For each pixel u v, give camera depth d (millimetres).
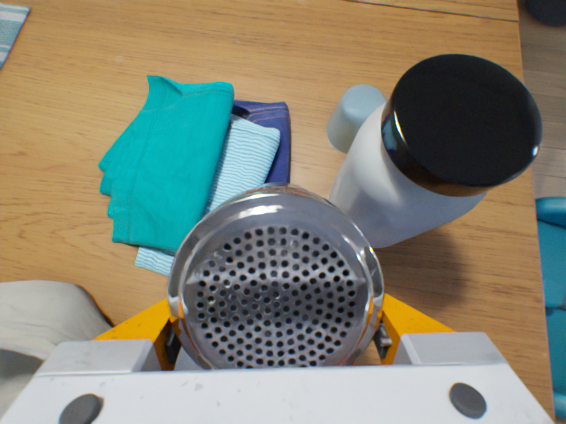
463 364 61
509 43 309
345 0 322
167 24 307
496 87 118
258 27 308
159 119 256
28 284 196
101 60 293
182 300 83
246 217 79
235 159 238
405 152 113
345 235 82
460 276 243
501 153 110
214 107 231
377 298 86
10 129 271
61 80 286
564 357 437
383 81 293
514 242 252
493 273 244
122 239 240
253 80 291
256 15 313
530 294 240
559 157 1122
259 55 299
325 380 57
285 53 300
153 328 86
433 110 114
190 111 240
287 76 293
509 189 265
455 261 246
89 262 240
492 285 242
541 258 476
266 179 247
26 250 242
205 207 234
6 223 248
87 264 240
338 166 268
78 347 75
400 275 242
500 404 53
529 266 246
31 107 278
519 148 111
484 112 114
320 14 315
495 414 51
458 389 54
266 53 300
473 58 123
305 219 80
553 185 1090
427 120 113
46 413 50
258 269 82
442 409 52
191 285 82
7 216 249
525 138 113
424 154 110
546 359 227
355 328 86
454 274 243
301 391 54
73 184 258
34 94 282
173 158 232
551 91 1202
